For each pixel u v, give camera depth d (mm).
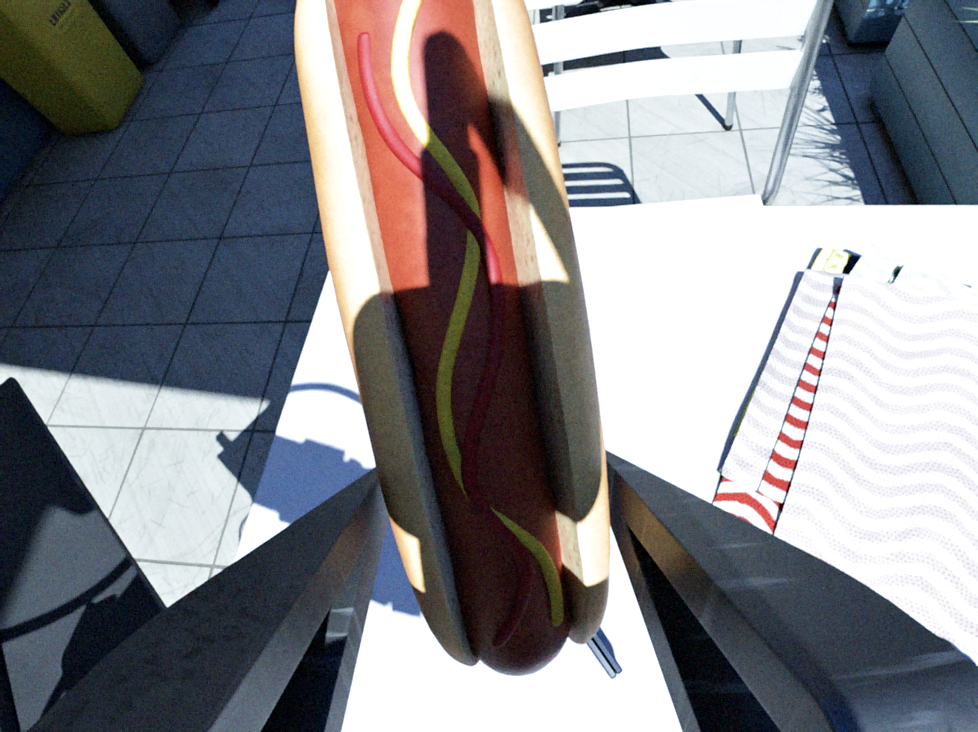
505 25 82
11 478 357
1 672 294
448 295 89
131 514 1176
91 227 1676
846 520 277
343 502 101
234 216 1591
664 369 349
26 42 1611
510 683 279
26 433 373
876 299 326
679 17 630
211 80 1976
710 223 399
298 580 77
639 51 1665
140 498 1191
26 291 1582
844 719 50
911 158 1227
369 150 89
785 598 67
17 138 1868
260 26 2112
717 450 319
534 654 105
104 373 1381
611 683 272
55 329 1486
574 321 94
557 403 97
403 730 276
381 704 283
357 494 105
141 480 1213
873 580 270
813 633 61
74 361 1418
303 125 1751
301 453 361
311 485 349
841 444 290
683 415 333
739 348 348
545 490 104
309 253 1469
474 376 92
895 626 60
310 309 1374
